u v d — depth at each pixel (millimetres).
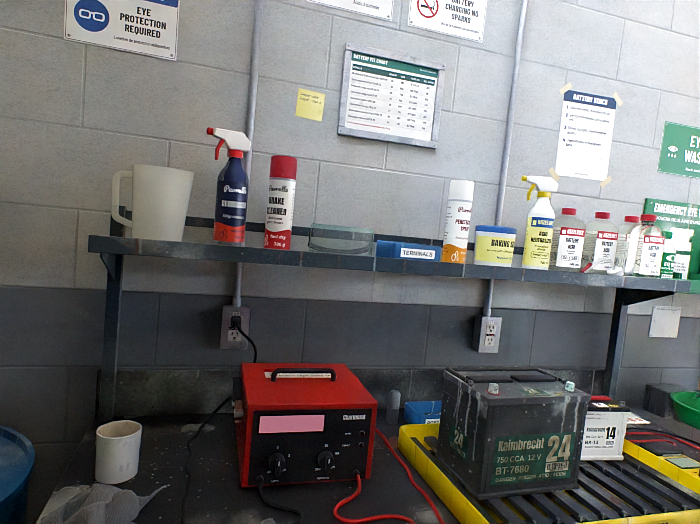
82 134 1150
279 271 1324
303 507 896
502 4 1442
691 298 1793
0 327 1142
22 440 1048
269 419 920
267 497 917
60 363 1187
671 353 1791
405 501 949
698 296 1802
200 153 1233
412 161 1408
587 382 1647
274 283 1324
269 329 1333
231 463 1029
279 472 905
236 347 1264
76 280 1178
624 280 1365
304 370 1066
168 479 947
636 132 1640
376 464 1084
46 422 1191
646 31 1608
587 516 911
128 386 1209
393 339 1449
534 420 953
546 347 1621
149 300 1232
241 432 1003
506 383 1017
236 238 1098
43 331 1169
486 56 1445
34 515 1205
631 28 1589
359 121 1343
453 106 1429
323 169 1332
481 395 929
